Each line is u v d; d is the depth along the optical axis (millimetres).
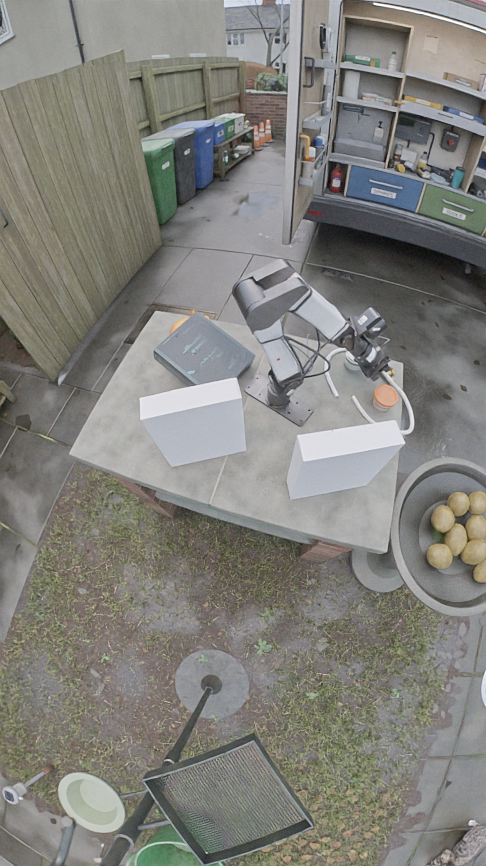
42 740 906
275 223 2916
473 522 786
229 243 2711
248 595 1331
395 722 994
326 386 904
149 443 824
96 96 1212
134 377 934
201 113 3768
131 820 255
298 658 1179
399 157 1819
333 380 915
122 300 2338
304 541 1096
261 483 767
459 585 741
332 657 1179
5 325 2232
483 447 1658
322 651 1195
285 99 4502
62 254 1598
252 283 535
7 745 849
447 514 787
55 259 1560
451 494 884
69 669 1120
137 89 2381
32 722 941
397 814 727
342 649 1194
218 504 743
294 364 715
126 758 918
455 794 731
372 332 708
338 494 749
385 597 1294
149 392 904
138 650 1195
